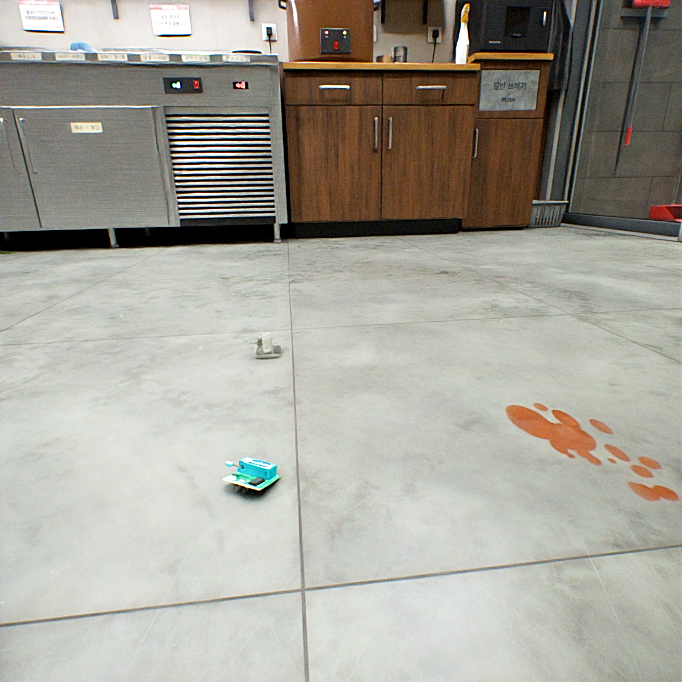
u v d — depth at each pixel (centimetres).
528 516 36.5
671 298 103.4
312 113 218.4
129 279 139.6
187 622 28.1
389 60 243.1
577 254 170.0
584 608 28.5
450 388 59.8
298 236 244.2
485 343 76.6
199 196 214.1
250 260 172.2
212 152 208.3
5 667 25.7
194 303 108.0
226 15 249.8
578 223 283.9
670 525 35.2
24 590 30.6
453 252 181.8
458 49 220.6
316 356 72.3
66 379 65.3
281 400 57.4
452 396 57.6
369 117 222.1
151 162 202.6
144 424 52.2
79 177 201.1
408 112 223.4
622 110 293.3
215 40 253.1
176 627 27.8
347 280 131.1
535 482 40.6
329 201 233.4
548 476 41.4
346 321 90.9
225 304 106.5
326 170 228.1
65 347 79.0
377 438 48.3
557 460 43.8
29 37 242.5
